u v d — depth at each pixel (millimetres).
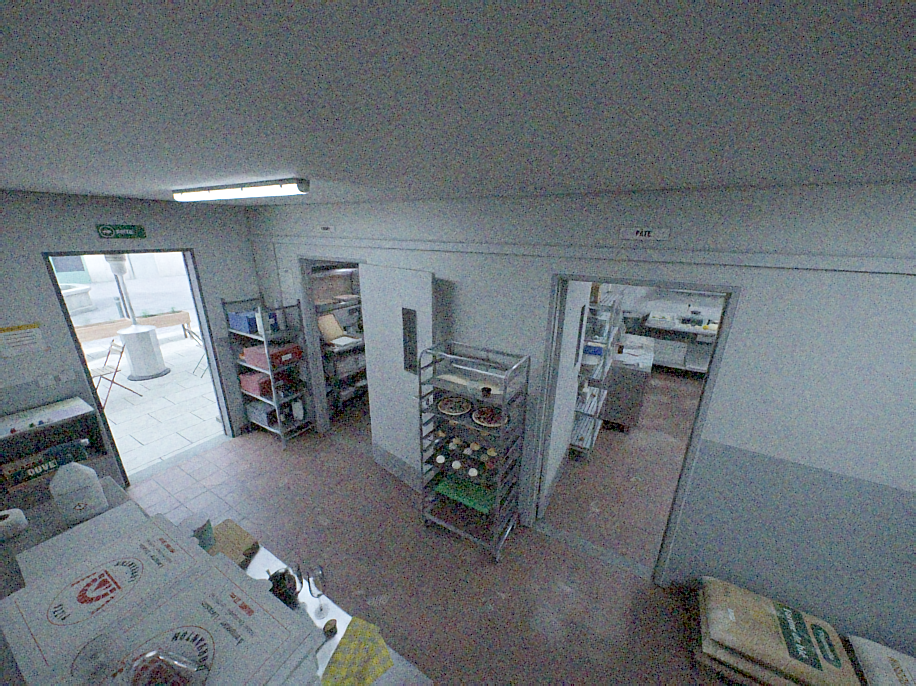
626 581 2380
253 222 3618
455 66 482
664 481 3350
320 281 4575
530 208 2121
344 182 1686
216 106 657
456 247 2425
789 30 385
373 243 2808
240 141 920
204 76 527
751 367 1766
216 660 611
